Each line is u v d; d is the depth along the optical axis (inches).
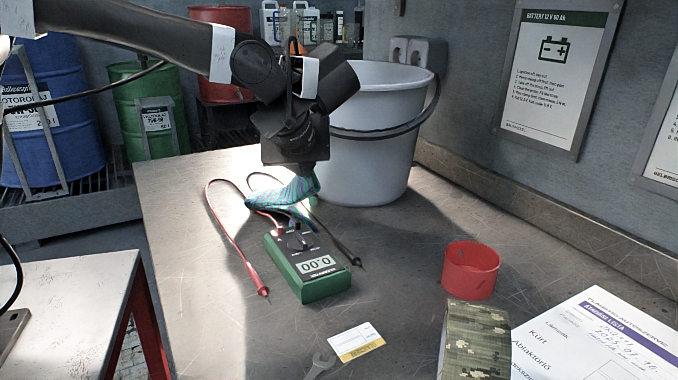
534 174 29.20
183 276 23.34
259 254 25.42
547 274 24.10
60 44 82.47
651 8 21.01
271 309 21.03
